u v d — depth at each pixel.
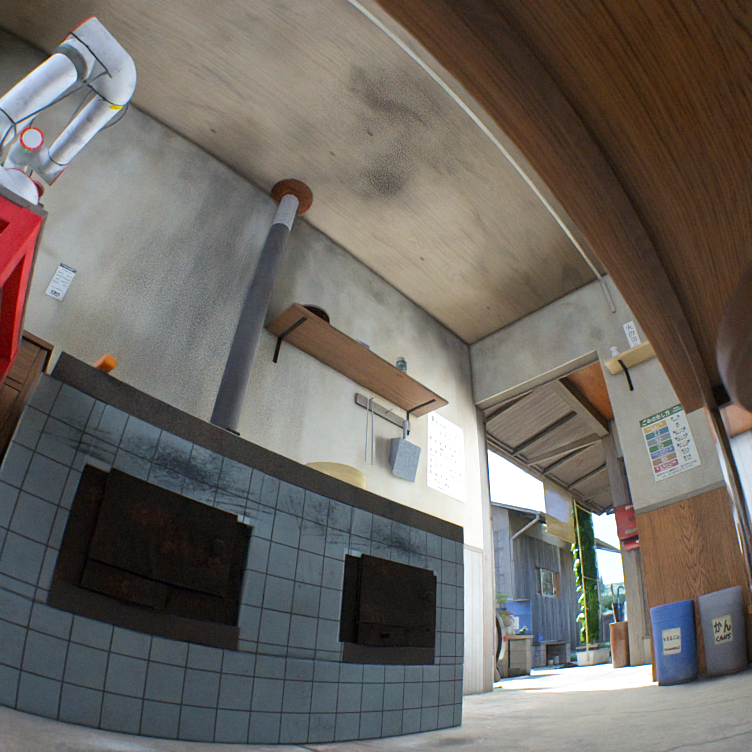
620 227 0.492
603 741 0.659
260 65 1.864
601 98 0.362
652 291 0.572
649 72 0.325
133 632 0.651
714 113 0.339
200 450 0.904
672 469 1.988
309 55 1.825
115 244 1.675
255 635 0.813
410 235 2.750
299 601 0.920
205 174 2.217
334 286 2.643
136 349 1.598
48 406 0.698
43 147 0.952
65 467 0.684
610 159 0.419
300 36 1.739
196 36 1.705
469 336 3.509
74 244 1.528
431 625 1.145
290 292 2.350
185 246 1.951
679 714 0.732
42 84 0.645
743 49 0.267
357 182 2.452
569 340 2.872
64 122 1.633
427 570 1.224
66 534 0.638
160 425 0.858
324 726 0.811
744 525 0.595
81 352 1.424
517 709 1.360
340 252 2.829
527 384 3.052
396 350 2.842
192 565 0.776
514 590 6.893
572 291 3.013
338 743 0.800
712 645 1.260
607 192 0.410
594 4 0.282
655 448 2.113
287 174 2.420
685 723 0.627
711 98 0.326
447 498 2.628
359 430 2.321
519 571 7.519
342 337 2.145
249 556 0.889
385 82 1.936
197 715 0.651
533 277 2.946
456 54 0.350
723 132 0.354
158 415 0.863
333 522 1.080
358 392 2.430
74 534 0.649
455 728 1.032
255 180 2.455
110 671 0.587
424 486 2.518
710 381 0.735
